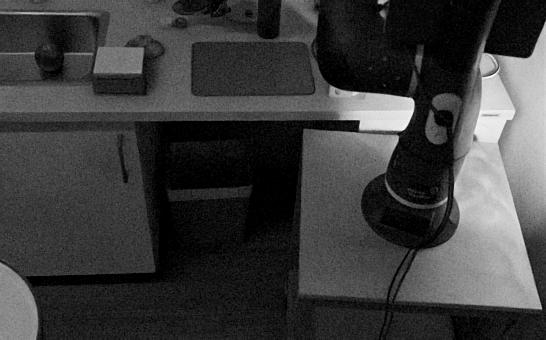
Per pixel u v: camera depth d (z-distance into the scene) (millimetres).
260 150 2387
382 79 1176
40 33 1771
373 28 1165
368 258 1293
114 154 1615
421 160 1213
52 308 1985
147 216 1794
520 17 1052
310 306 1256
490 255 1319
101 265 1937
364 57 1161
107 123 1540
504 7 1043
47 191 1690
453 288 1257
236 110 1522
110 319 1973
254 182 2399
